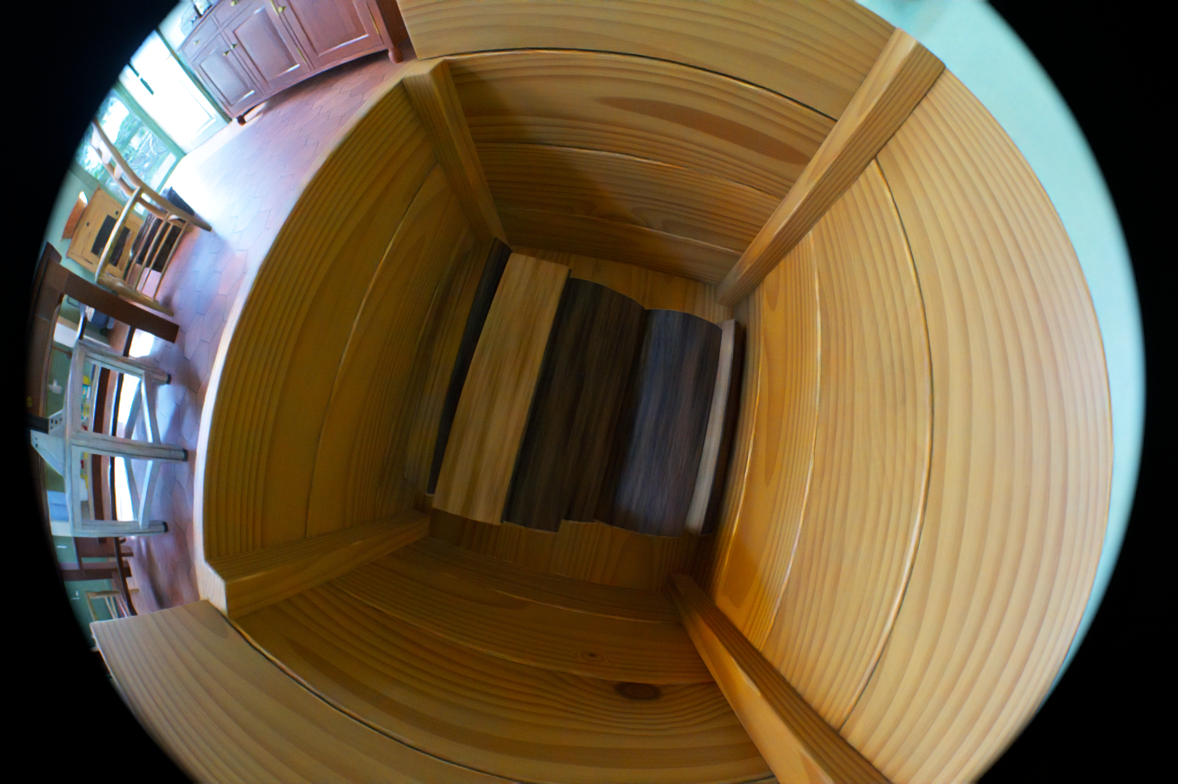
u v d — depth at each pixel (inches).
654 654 9.93
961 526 3.26
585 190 14.90
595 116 10.31
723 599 12.30
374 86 31.16
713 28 5.48
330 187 7.25
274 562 6.35
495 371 13.16
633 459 15.56
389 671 5.74
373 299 11.36
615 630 11.64
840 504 7.50
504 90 9.40
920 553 4.11
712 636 9.68
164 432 20.15
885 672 3.31
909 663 2.86
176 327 22.62
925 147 4.22
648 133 10.65
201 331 22.86
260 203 26.59
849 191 8.45
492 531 17.60
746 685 6.42
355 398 11.54
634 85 8.53
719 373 16.79
